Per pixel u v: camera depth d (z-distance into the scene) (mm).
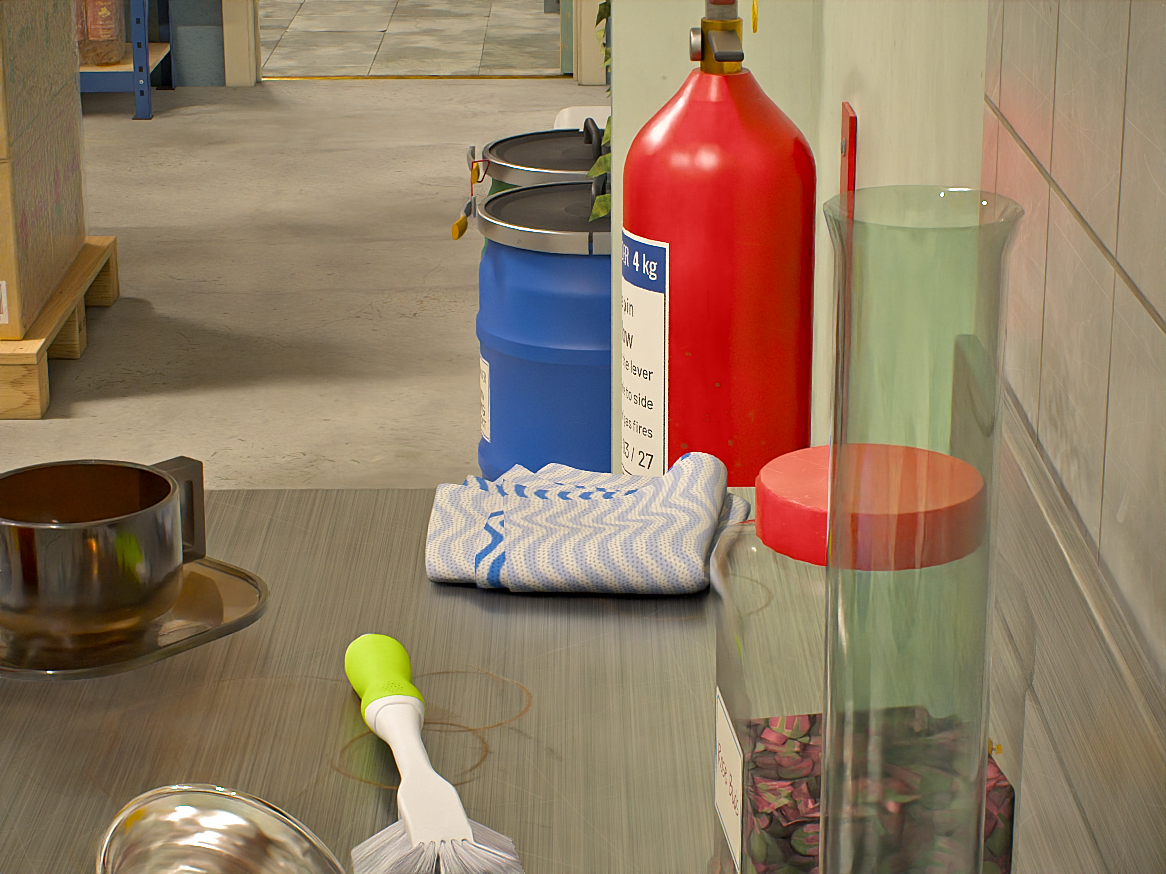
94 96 7090
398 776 1052
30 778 1052
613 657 1166
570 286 3437
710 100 2050
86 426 4352
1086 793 1009
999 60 1324
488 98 7038
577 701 1121
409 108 6912
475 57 7633
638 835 1002
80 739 1087
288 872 830
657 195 2048
